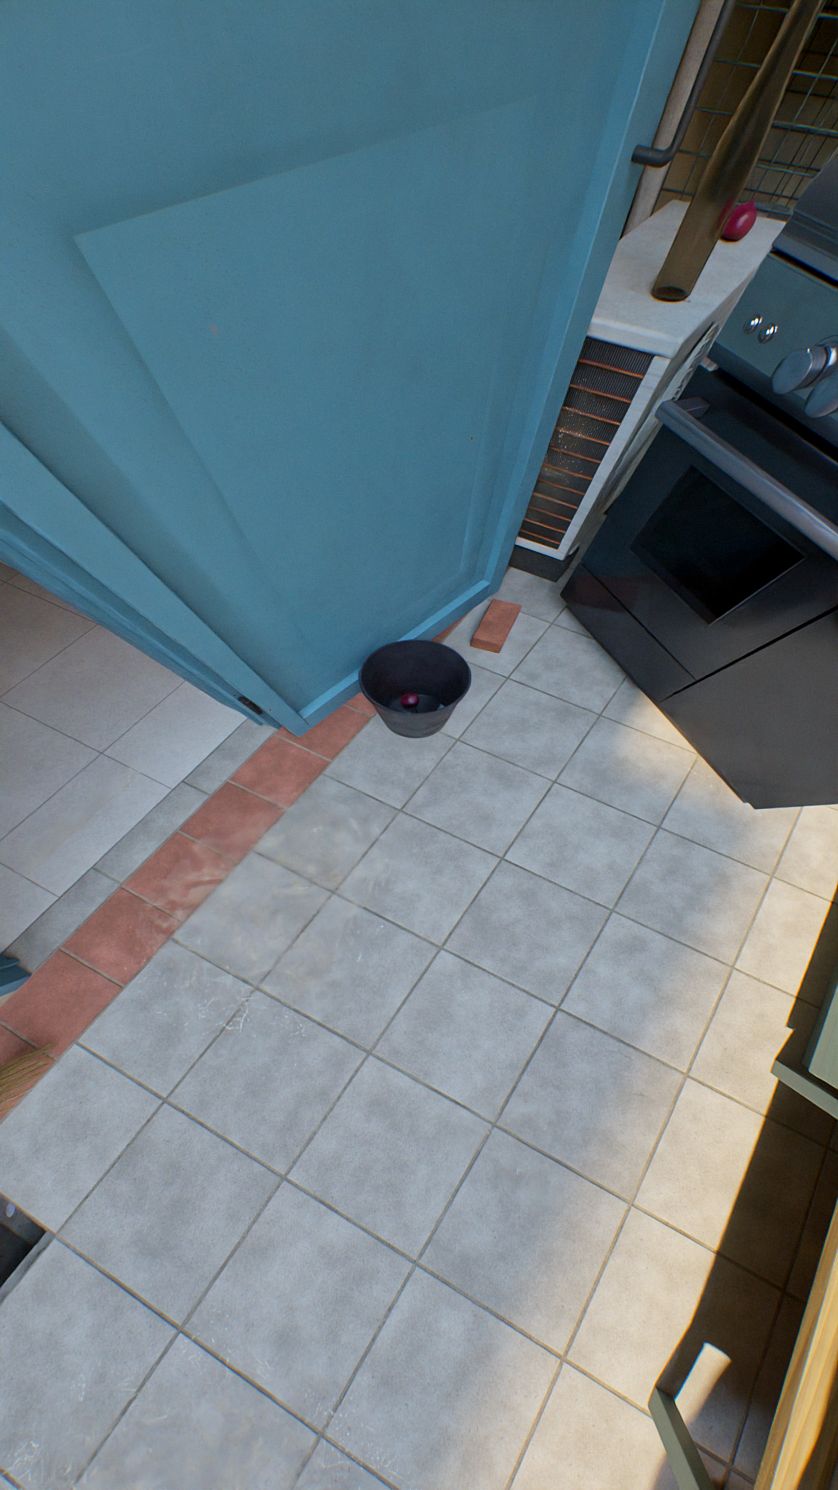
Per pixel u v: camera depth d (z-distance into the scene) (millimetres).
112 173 239
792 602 627
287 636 717
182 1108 789
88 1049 823
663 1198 750
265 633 670
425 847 978
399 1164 763
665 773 1056
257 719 1050
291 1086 804
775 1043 841
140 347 307
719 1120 793
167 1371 663
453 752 1070
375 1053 826
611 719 1114
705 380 576
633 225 871
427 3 271
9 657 1159
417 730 965
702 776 1055
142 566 416
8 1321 682
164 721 1092
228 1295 696
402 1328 685
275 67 249
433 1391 659
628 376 703
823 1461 520
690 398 592
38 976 868
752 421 554
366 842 981
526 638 1207
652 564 852
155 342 311
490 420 645
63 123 217
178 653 626
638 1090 809
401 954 893
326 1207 740
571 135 399
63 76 208
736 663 764
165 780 1031
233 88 245
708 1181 759
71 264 255
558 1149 773
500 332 528
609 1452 638
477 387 575
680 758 1072
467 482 739
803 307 460
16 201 225
